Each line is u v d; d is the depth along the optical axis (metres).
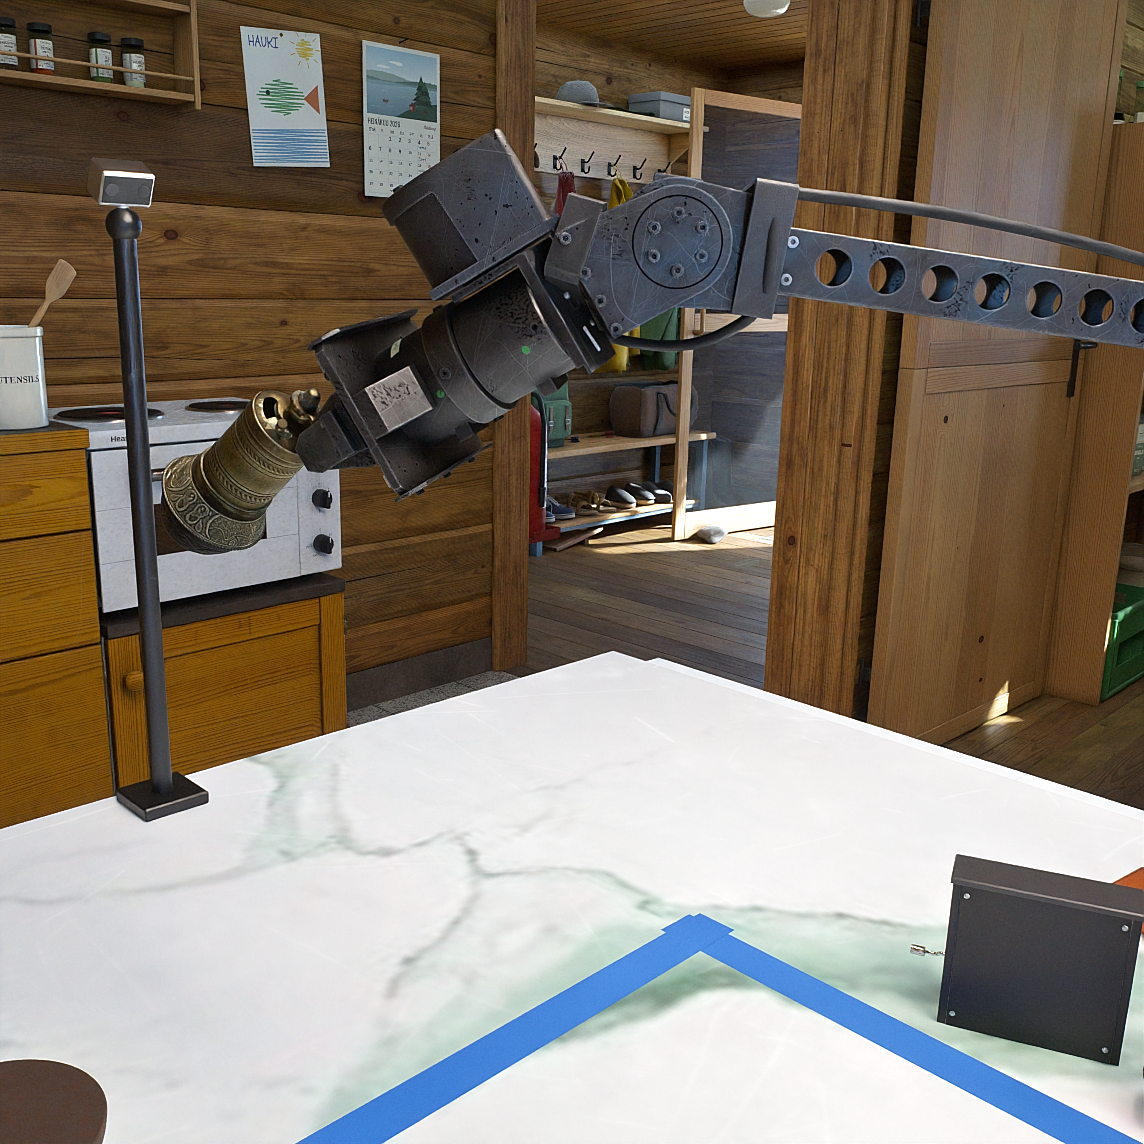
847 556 2.675
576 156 5.293
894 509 2.691
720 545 5.408
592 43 5.260
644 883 0.913
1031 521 3.182
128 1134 0.632
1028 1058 0.712
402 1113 0.653
